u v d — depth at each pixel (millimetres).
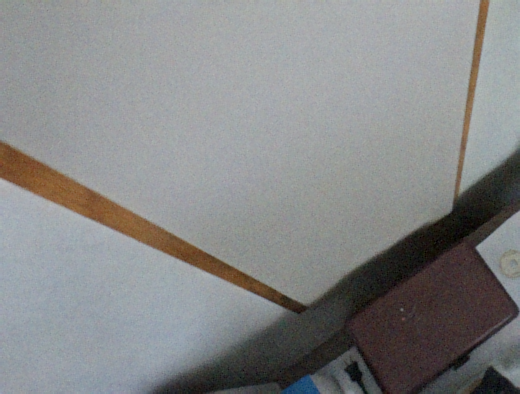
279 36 374
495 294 1011
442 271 1029
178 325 782
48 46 270
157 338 770
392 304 1000
